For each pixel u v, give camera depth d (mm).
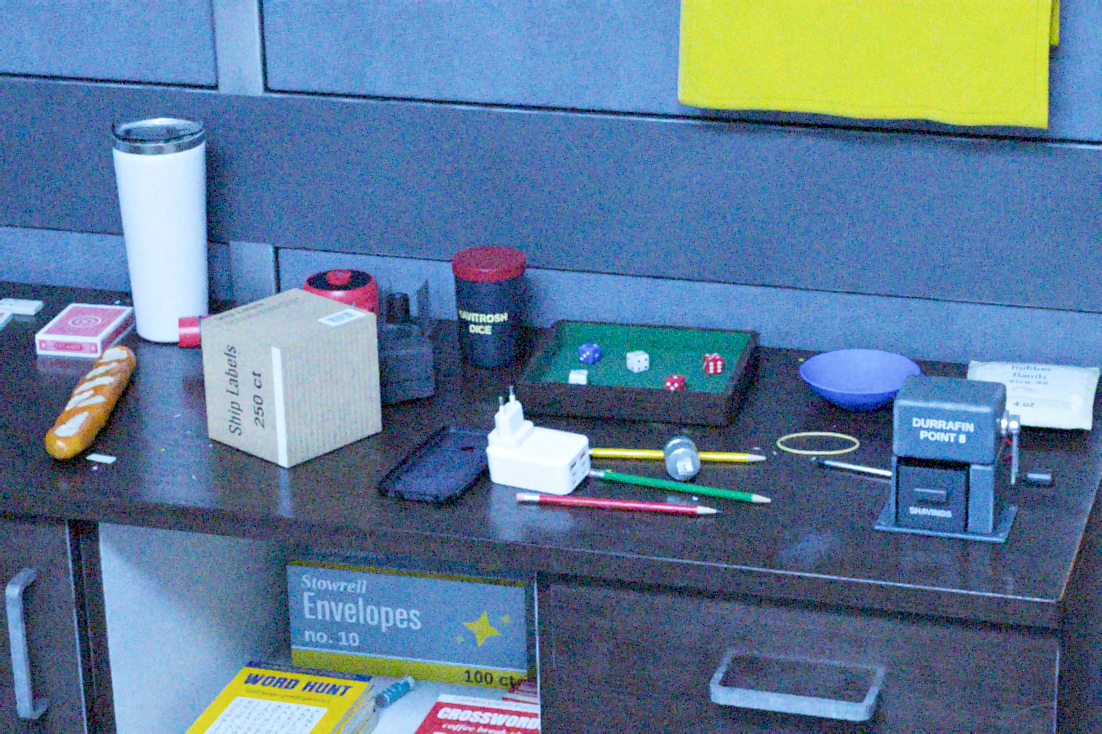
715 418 2567
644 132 2723
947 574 2276
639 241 2765
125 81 2886
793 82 2594
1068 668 2323
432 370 2639
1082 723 2469
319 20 2788
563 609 2387
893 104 2568
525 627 2831
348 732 2723
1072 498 2407
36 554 2529
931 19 2536
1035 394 2560
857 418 2584
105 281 2966
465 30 2745
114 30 2859
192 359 2766
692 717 2386
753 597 2329
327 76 2806
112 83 2881
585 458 2457
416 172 2811
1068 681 2331
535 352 2671
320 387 2514
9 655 2577
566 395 2594
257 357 2494
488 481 2472
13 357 2784
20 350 2801
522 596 2819
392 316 2751
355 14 2774
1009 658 2279
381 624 2874
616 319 2805
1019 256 2655
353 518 2406
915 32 2544
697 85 2621
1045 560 2295
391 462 2517
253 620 2884
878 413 2594
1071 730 2387
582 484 2461
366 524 2394
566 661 2404
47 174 2938
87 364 2761
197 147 2751
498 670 2857
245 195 2877
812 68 2583
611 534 2363
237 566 2832
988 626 2274
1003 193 2638
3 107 2925
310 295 2592
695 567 2312
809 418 2587
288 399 2489
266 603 2913
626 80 2713
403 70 2779
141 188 2743
